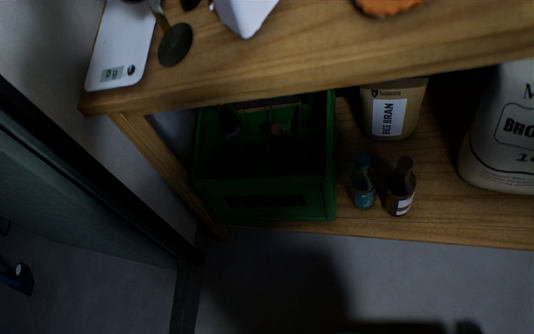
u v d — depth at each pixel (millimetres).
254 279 1250
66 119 735
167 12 645
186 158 1229
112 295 1587
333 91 968
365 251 1083
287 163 1045
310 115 1114
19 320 1891
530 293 867
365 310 1037
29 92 653
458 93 939
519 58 406
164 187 1099
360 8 434
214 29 564
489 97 673
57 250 1890
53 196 952
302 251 1187
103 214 1025
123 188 914
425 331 949
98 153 826
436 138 934
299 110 1044
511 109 641
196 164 1039
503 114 656
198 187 1025
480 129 730
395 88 860
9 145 749
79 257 1780
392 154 980
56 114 711
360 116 1060
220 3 505
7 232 2194
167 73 594
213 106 1164
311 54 453
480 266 929
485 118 695
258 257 1266
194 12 603
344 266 1103
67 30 732
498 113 663
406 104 868
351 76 491
